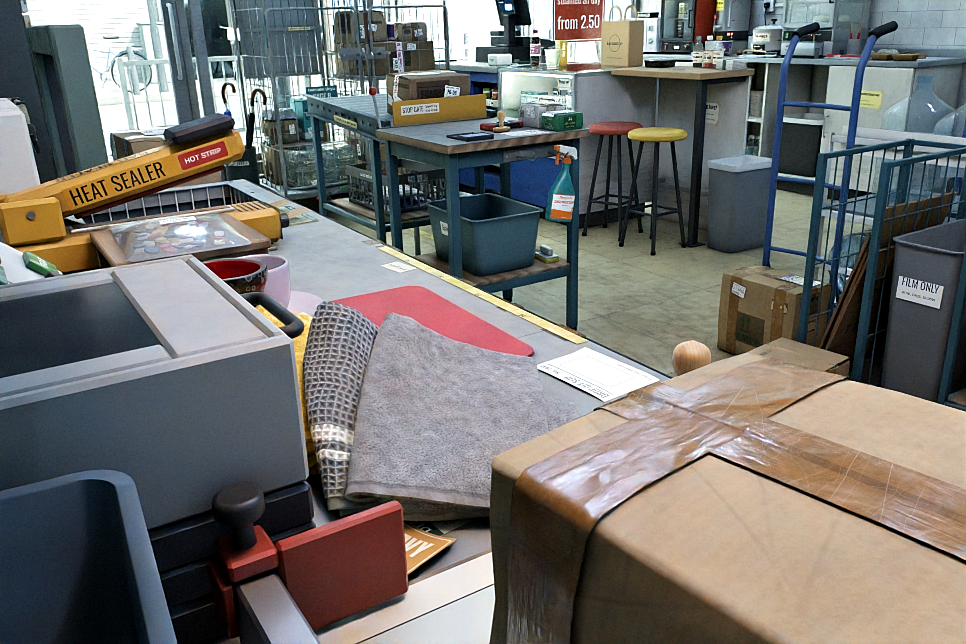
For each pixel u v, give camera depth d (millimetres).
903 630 243
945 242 2535
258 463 447
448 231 2881
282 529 467
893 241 2510
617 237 4679
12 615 356
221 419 428
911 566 269
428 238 4780
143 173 1189
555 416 660
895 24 2618
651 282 3880
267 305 549
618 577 296
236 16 5306
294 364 444
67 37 1712
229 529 449
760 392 392
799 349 2610
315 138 3825
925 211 2517
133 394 400
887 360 2484
